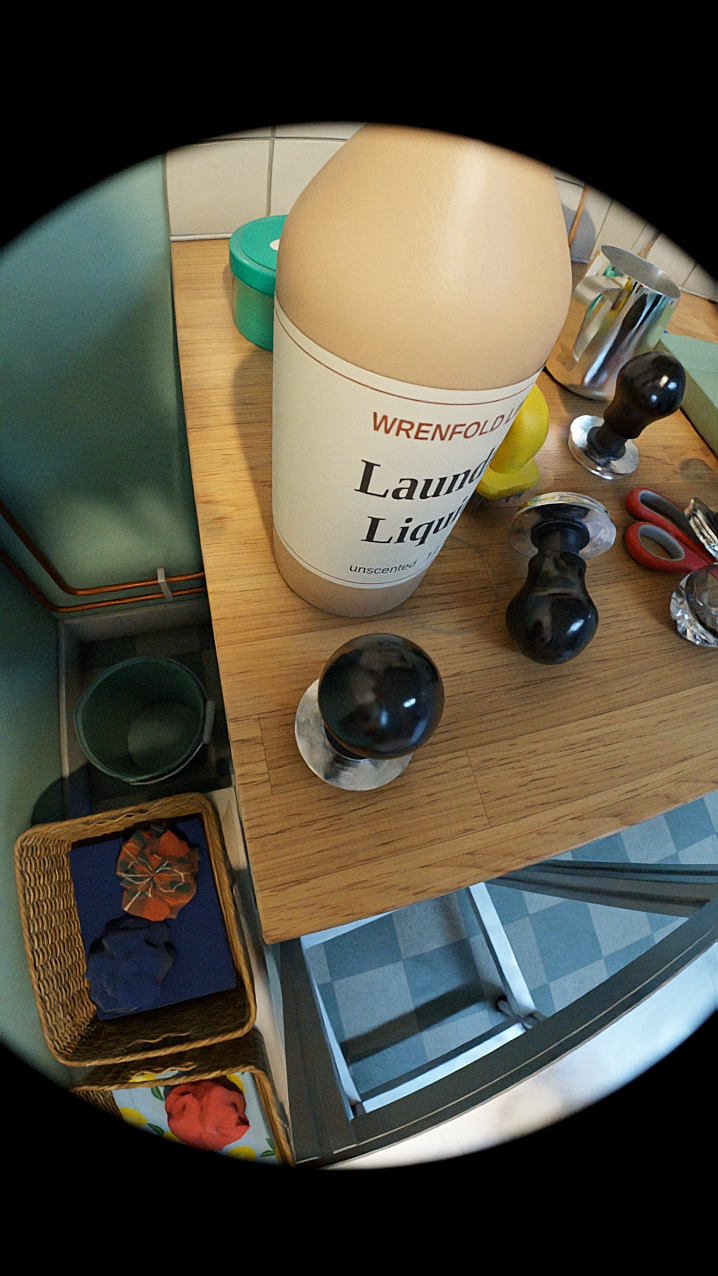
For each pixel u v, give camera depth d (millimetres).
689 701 277
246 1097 574
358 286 107
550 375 392
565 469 343
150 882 617
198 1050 599
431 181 90
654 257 505
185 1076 498
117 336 498
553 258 106
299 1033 407
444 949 986
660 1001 249
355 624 266
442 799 234
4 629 775
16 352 474
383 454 149
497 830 231
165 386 580
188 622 1183
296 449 168
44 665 927
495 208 93
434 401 129
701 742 267
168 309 486
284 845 215
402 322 110
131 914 649
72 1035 538
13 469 628
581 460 346
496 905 1037
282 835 217
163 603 1094
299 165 367
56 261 397
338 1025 899
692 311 531
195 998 661
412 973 958
